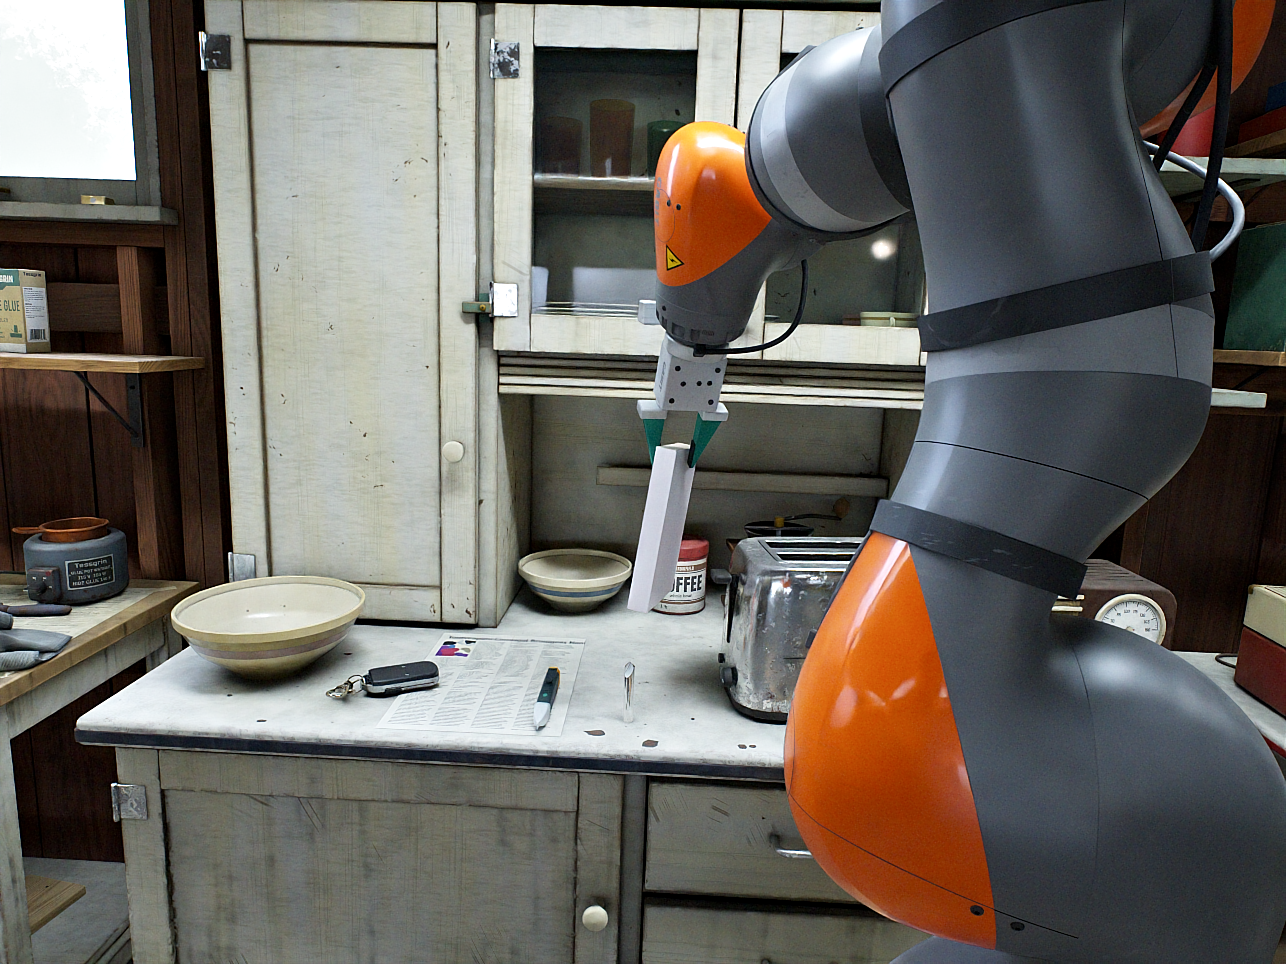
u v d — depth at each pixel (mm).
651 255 1427
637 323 1142
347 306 1161
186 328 1494
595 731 942
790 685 964
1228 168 1134
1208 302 393
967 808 370
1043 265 386
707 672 1116
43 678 1173
